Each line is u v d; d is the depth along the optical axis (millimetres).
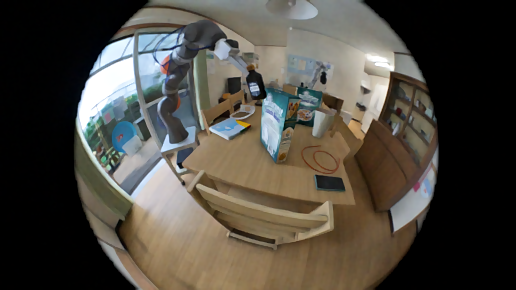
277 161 490
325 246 639
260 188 393
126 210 563
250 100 3580
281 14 413
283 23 1316
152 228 619
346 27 595
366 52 996
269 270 530
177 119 843
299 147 599
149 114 979
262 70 4193
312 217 227
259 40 2775
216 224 848
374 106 1992
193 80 1544
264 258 624
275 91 375
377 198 793
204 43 259
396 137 650
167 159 858
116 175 920
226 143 603
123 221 455
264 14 1010
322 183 395
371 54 907
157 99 1025
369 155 1205
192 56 366
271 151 513
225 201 273
